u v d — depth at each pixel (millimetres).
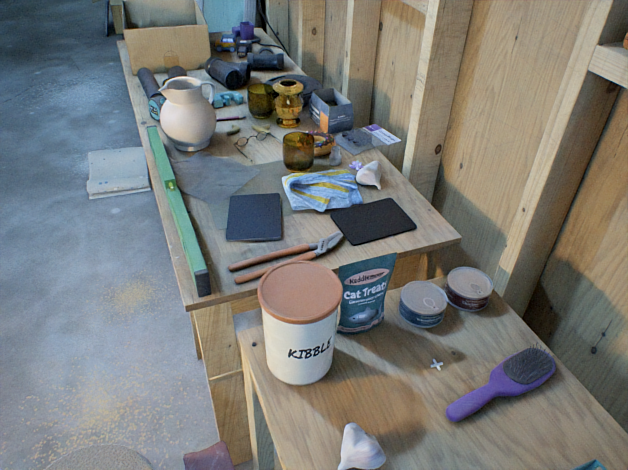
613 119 825
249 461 1463
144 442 1500
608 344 933
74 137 2924
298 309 733
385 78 1500
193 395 1627
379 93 1555
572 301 993
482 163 1162
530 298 1102
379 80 1538
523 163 1039
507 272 1021
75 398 1609
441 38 1098
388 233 1073
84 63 3812
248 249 1030
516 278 1030
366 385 832
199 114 1263
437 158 1310
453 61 1146
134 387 1645
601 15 709
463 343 905
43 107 3217
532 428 779
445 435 767
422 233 1084
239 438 1412
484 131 1132
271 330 762
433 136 1260
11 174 2606
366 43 1488
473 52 1110
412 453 743
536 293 1085
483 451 748
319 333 752
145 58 1694
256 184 1214
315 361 794
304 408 797
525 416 795
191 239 960
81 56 3922
